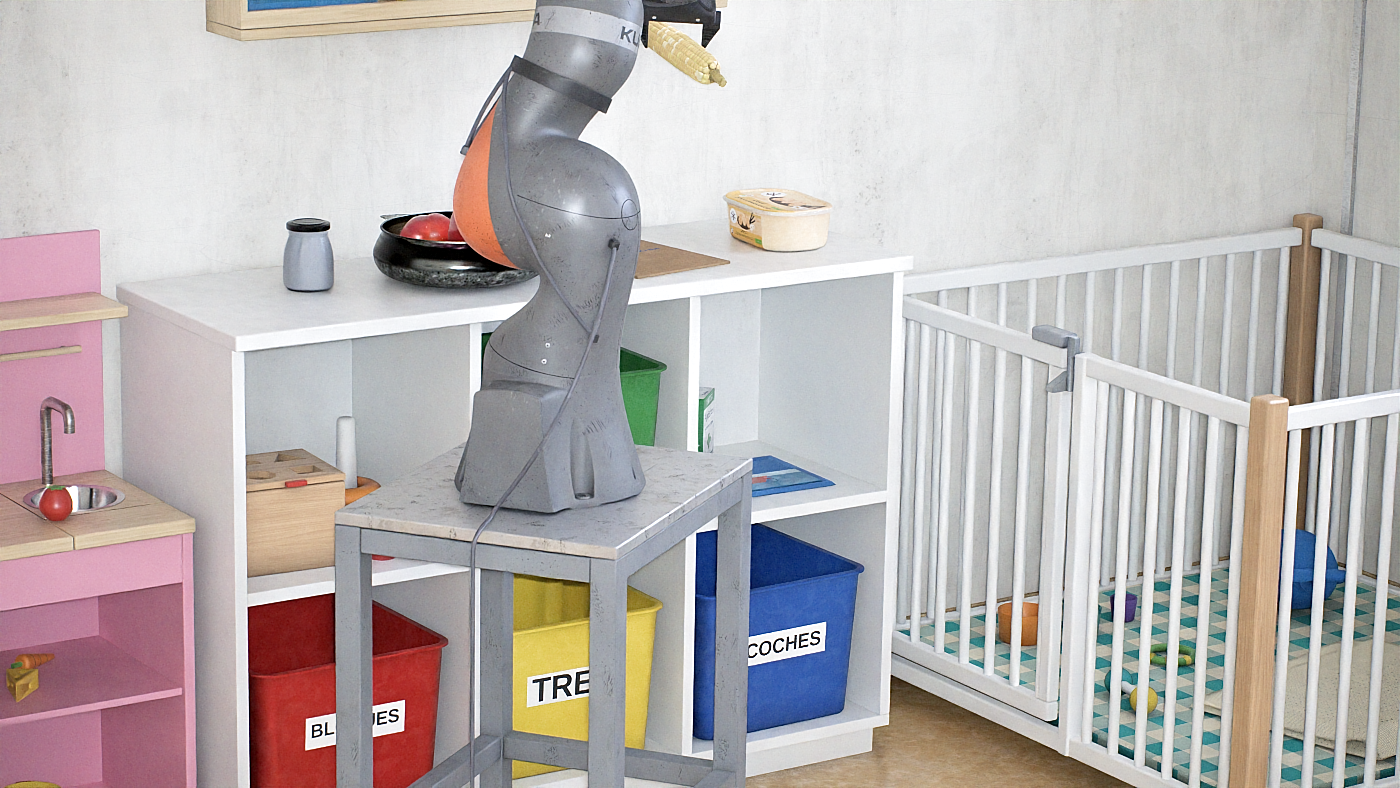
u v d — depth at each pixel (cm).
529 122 440.4
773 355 552.7
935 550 581.5
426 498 444.8
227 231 503.2
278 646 515.7
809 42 552.2
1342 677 502.7
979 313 582.4
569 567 428.2
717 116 545.5
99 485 489.2
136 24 488.8
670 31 509.4
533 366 440.4
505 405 437.1
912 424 573.5
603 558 426.2
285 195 507.1
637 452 468.6
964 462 581.6
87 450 495.4
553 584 539.4
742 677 472.0
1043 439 595.7
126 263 495.5
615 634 427.7
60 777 503.8
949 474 547.5
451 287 490.9
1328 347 618.7
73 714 502.8
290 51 502.8
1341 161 610.5
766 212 521.0
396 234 507.2
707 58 504.9
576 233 435.1
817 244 524.1
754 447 554.5
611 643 428.1
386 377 507.3
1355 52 602.9
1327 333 618.5
